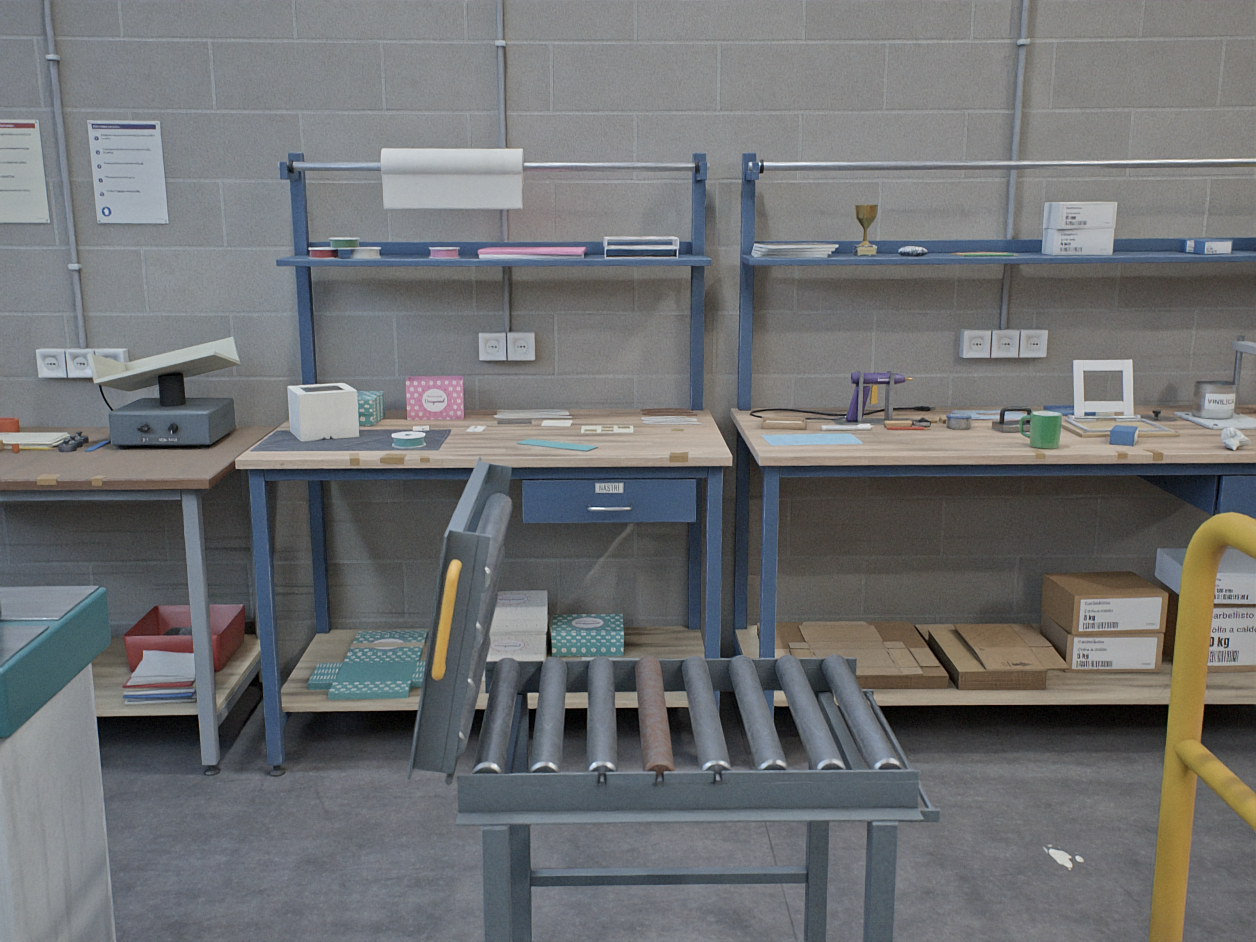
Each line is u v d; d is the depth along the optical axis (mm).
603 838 3126
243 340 3913
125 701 3523
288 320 3902
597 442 3432
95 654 2317
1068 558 4122
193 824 3209
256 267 3865
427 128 3787
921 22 3752
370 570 4082
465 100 3772
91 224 3828
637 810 1969
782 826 3185
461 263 3589
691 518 3337
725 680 2439
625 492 3318
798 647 3789
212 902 2860
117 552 4051
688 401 3983
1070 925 2768
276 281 3876
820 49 3762
